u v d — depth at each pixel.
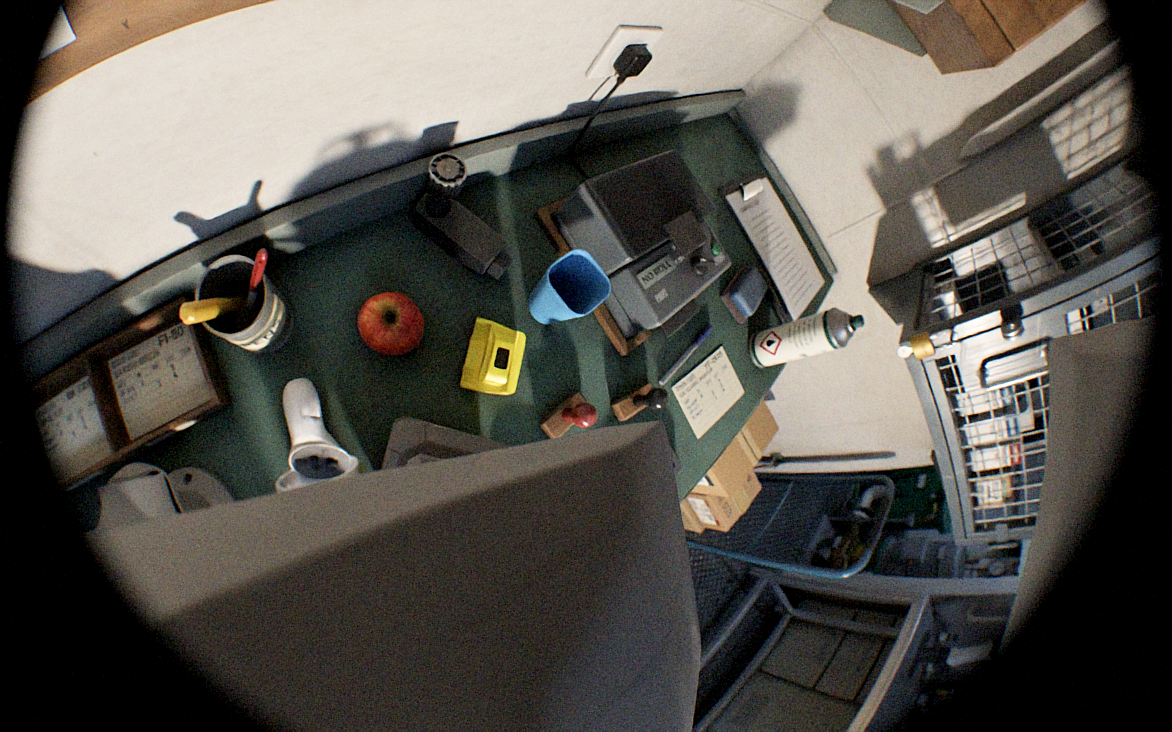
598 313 0.497
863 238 0.774
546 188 0.548
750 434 0.969
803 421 1.091
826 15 0.587
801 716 0.664
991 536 0.370
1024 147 0.413
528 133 0.481
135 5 0.072
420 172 0.390
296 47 0.184
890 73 0.587
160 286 0.219
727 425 0.536
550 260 0.506
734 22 0.500
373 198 0.371
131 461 0.175
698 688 1.019
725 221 0.718
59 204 0.098
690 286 0.488
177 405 0.227
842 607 1.128
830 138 0.751
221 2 0.111
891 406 0.826
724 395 0.554
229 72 0.160
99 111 0.096
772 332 0.585
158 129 0.143
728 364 0.581
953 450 0.444
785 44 0.707
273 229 0.294
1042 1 0.079
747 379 0.591
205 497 0.201
